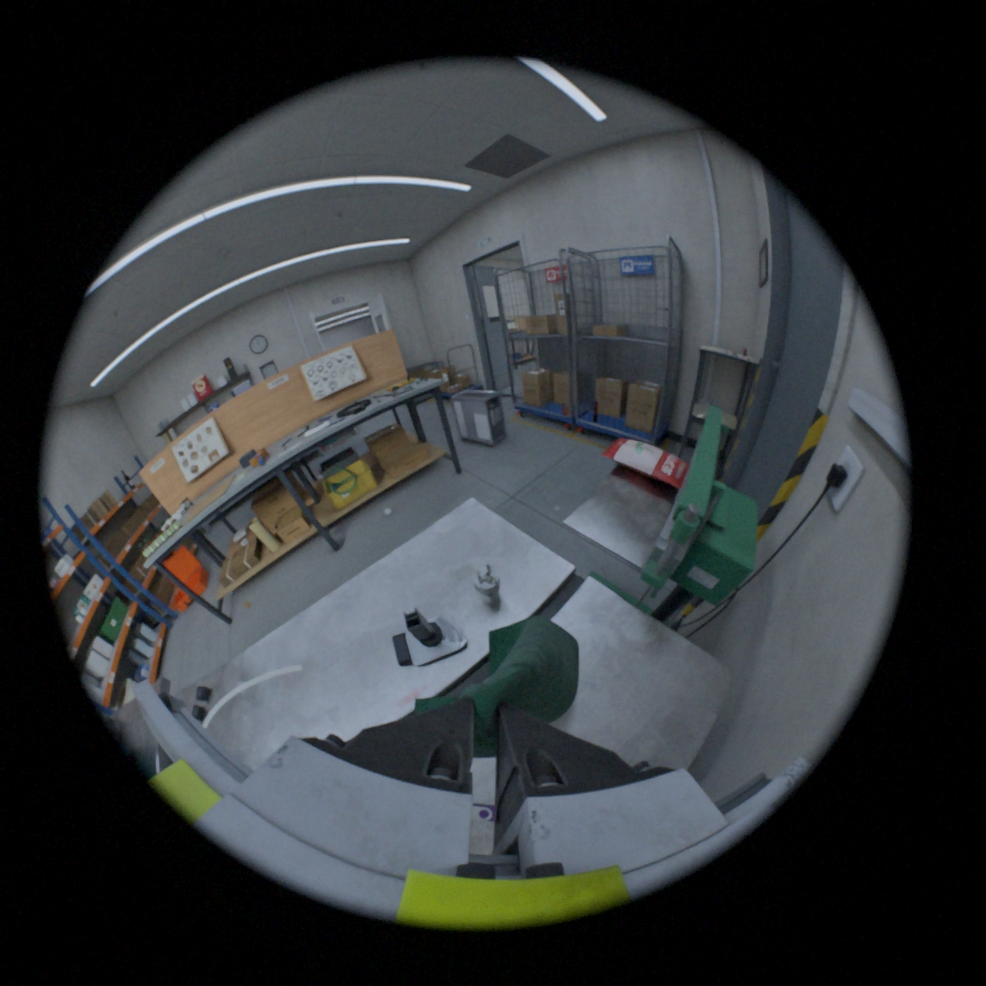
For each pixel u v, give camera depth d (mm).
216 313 1595
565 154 689
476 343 3244
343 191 857
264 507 1628
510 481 1806
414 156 682
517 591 342
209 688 206
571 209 1151
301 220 991
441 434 2764
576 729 177
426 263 2866
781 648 128
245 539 1574
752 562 228
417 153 654
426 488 1947
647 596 907
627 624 259
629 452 517
